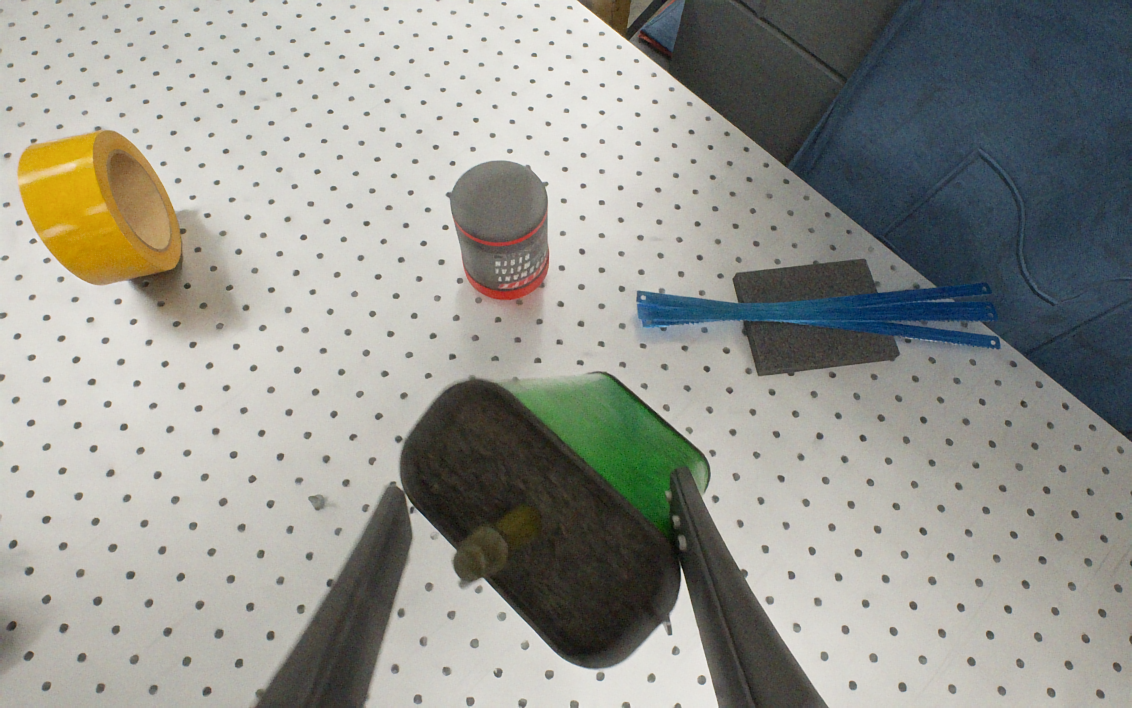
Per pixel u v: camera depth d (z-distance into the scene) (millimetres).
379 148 571
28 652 410
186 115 576
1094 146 507
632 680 416
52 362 482
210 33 615
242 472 457
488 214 437
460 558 104
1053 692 424
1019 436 490
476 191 443
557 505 132
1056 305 558
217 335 496
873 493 469
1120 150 482
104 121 570
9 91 579
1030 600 444
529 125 587
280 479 456
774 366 491
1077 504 472
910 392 501
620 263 535
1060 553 458
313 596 427
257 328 500
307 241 531
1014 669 427
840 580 447
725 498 463
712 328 515
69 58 596
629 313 517
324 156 565
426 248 533
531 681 413
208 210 539
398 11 636
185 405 474
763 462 475
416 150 571
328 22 626
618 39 633
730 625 95
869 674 422
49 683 407
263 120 577
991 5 515
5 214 530
